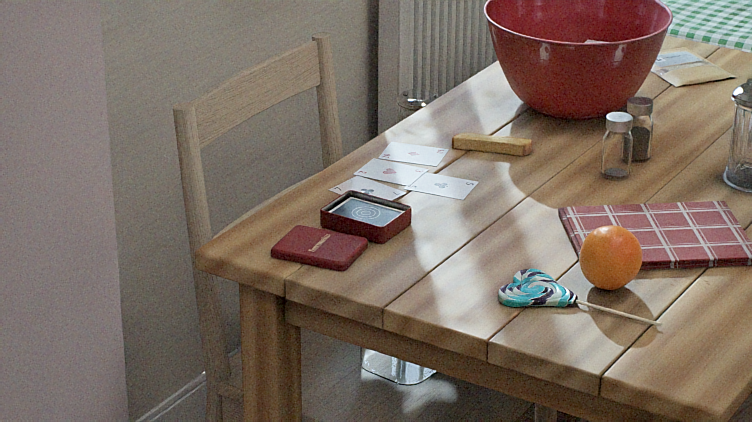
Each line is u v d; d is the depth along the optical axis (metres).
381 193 2.359
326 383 2.465
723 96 2.688
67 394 2.173
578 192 2.367
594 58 2.483
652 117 2.610
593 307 2.063
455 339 2.025
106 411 2.253
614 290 2.112
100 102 2.090
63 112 2.035
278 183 3.195
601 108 2.563
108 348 2.224
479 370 2.101
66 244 2.099
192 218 2.376
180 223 2.956
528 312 2.061
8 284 2.024
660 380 1.922
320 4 3.172
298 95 3.182
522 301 2.067
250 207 3.133
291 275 2.144
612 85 2.527
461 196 2.352
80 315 2.157
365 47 3.348
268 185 3.167
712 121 2.597
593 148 2.504
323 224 2.260
